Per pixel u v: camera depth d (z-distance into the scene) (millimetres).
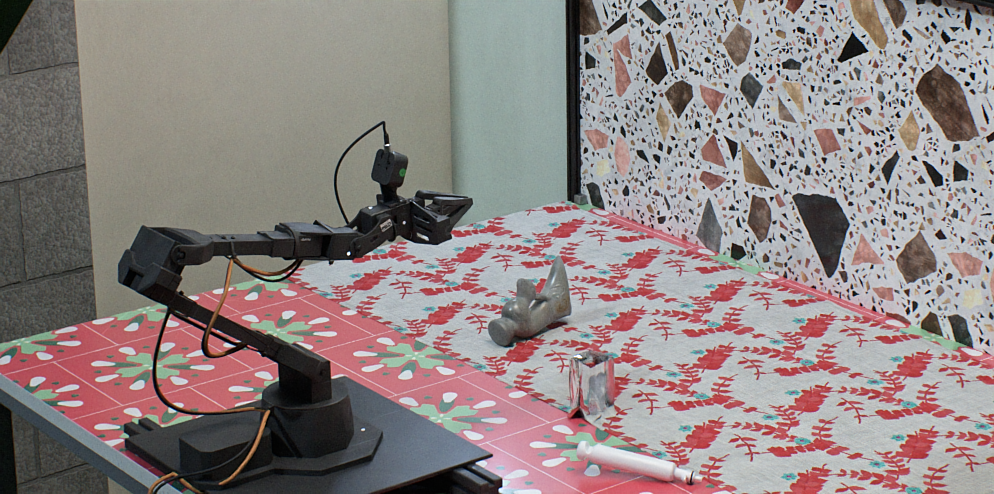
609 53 4448
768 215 4171
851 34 3918
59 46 4383
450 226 3423
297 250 3279
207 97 4602
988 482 3336
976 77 3713
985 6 3644
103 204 4515
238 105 4650
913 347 3835
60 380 3775
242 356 3857
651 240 4371
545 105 4702
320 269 4251
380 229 3351
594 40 4478
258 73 4661
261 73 4666
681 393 3669
